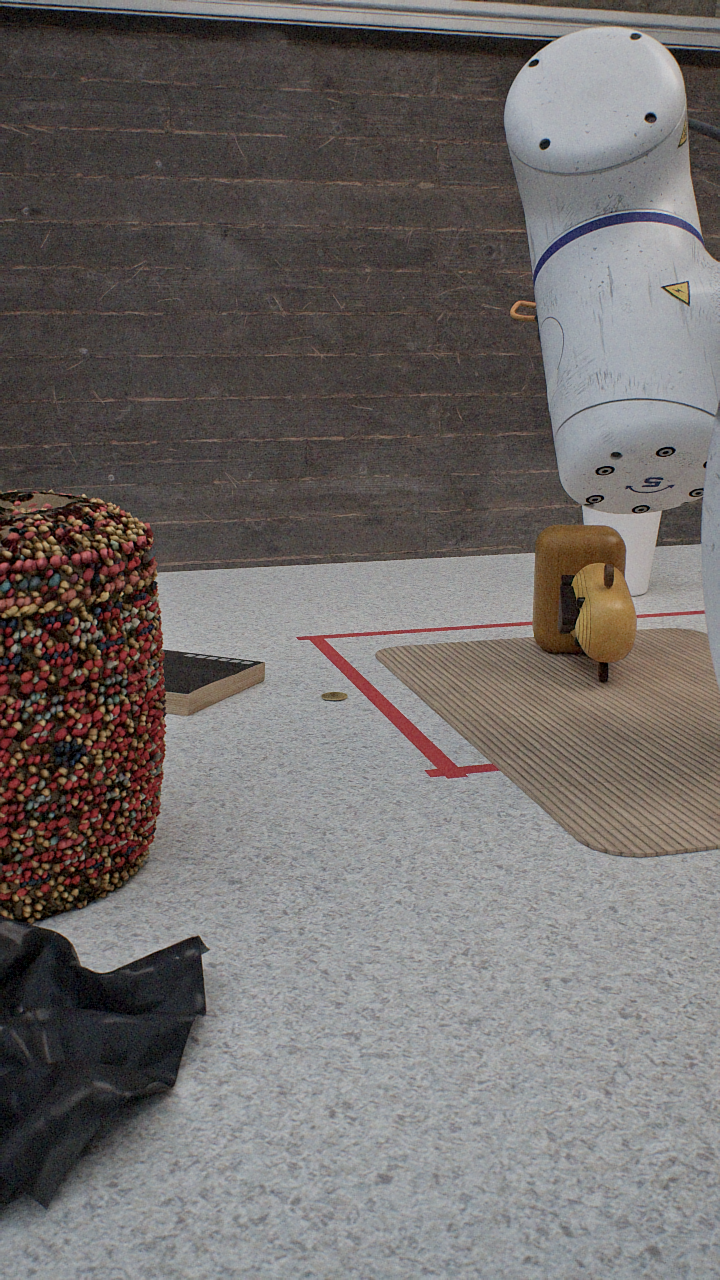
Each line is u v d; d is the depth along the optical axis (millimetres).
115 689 565
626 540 1249
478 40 1378
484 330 1454
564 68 691
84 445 1363
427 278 1423
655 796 712
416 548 1493
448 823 681
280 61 1328
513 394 1482
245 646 1075
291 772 762
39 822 548
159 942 548
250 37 1314
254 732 840
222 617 1187
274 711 887
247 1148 408
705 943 545
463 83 1384
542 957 533
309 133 1352
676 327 663
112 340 1346
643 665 997
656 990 506
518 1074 448
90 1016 447
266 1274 353
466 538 1507
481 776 753
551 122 682
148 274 1341
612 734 824
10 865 547
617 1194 385
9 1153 368
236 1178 393
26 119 1275
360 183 1379
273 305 1383
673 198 699
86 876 574
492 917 570
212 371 1382
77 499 618
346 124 1360
